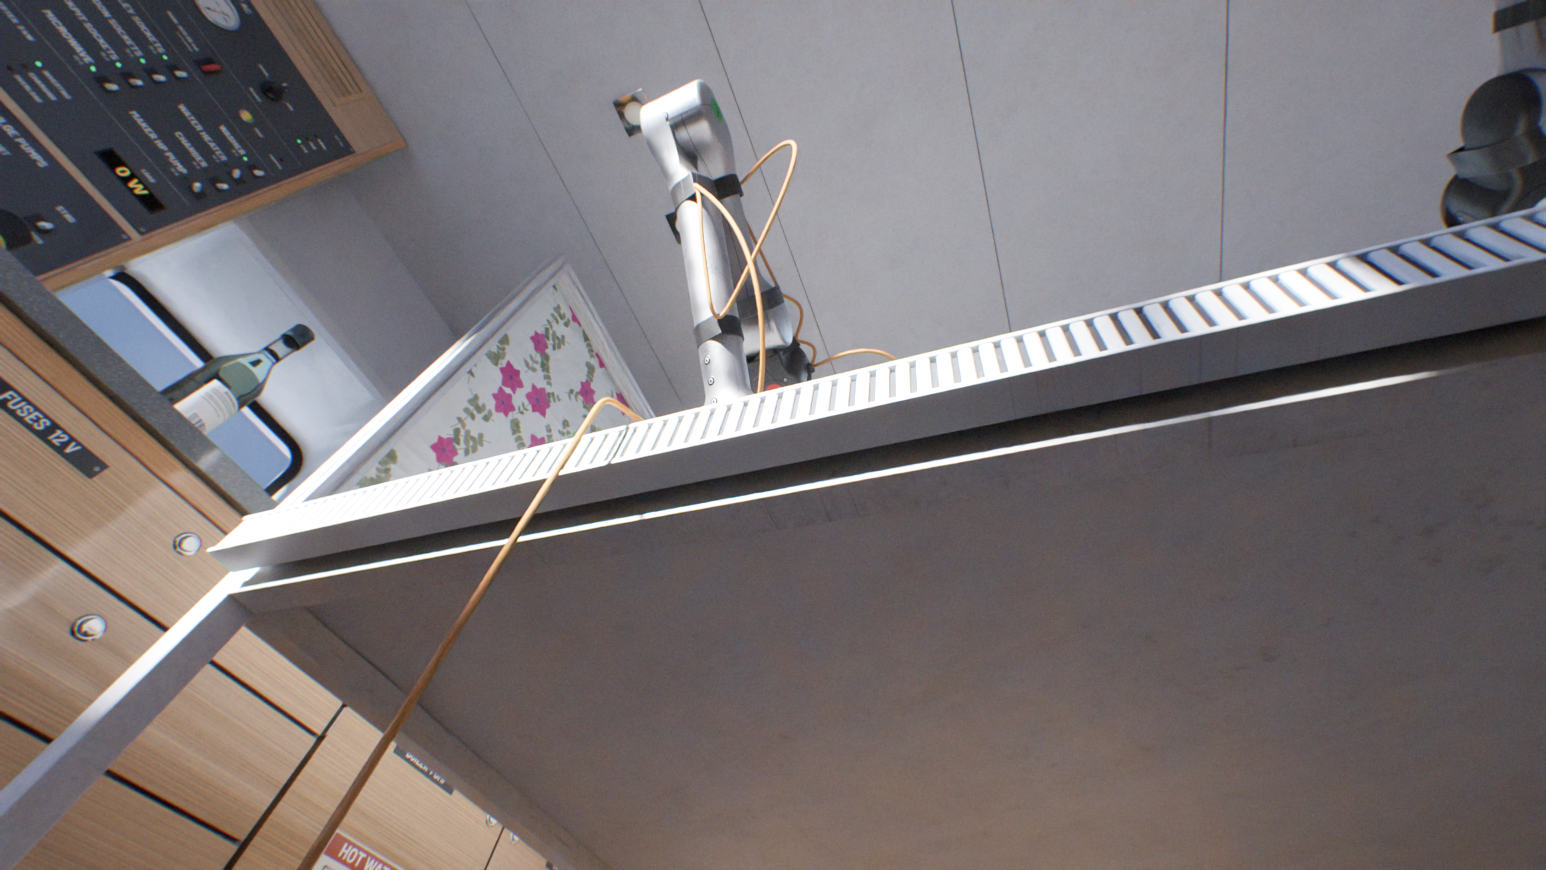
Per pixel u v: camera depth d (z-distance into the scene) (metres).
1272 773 0.559
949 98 1.403
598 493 0.441
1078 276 1.602
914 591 0.485
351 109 1.458
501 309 1.024
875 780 0.679
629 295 1.793
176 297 1.558
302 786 0.825
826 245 1.639
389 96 1.544
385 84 1.528
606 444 0.446
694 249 0.620
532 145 1.576
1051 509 0.415
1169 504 0.398
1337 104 1.312
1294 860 0.647
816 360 1.848
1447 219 0.583
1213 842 0.650
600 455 0.437
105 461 0.707
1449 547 0.386
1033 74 1.355
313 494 0.682
